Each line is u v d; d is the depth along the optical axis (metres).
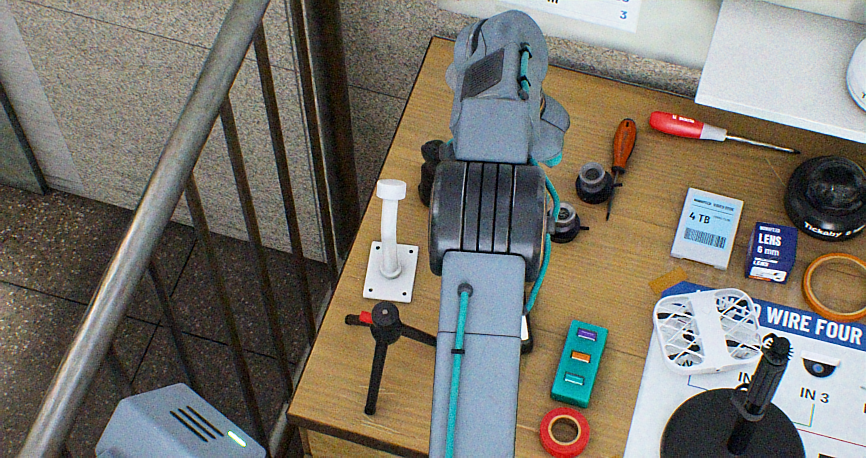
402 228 1.890
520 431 1.754
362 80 2.221
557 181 1.921
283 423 2.453
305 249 2.757
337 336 1.817
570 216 1.852
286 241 2.753
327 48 2.069
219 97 1.653
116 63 2.400
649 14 1.866
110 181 2.766
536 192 1.246
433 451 1.235
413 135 1.959
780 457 1.699
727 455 1.694
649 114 1.970
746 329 1.814
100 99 2.516
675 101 1.979
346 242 2.542
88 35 2.354
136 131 2.572
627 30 1.904
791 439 1.713
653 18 1.870
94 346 1.498
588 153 1.941
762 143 1.935
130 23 2.287
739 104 1.713
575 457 1.737
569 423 1.754
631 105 1.977
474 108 1.331
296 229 2.177
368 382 1.787
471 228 1.242
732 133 1.953
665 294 1.839
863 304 1.830
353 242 1.882
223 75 1.660
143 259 1.553
